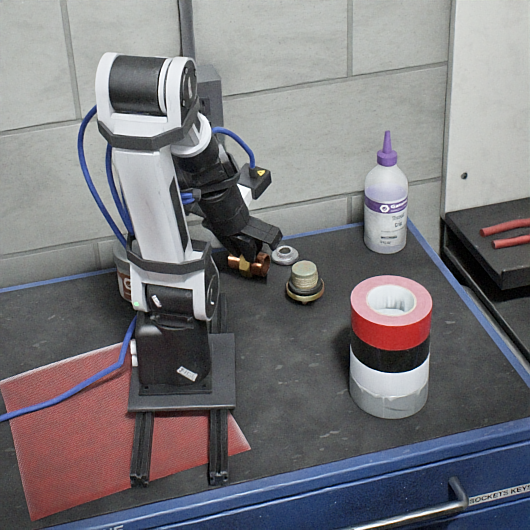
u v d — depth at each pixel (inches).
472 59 57.21
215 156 46.27
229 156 49.66
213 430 44.01
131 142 38.16
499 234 58.99
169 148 39.59
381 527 42.34
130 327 47.74
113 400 47.22
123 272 53.29
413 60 57.20
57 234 56.68
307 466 42.88
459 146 59.63
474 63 57.35
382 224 55.64
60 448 44.66
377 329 43.04
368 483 43.33
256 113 56.31
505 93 58.75
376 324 42.97
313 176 59.04
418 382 44.57
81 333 51.90
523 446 44.63
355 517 44.07
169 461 43.57
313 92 56.58
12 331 52.40
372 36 55.91
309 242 58.12
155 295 44.40
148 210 40.55
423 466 43.81
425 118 59.11
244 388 47.45
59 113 53.50
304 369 48.38
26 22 50.91
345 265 55.86
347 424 44.94
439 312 51.64
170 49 53.40
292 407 46.11
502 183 61.60
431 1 55.83
